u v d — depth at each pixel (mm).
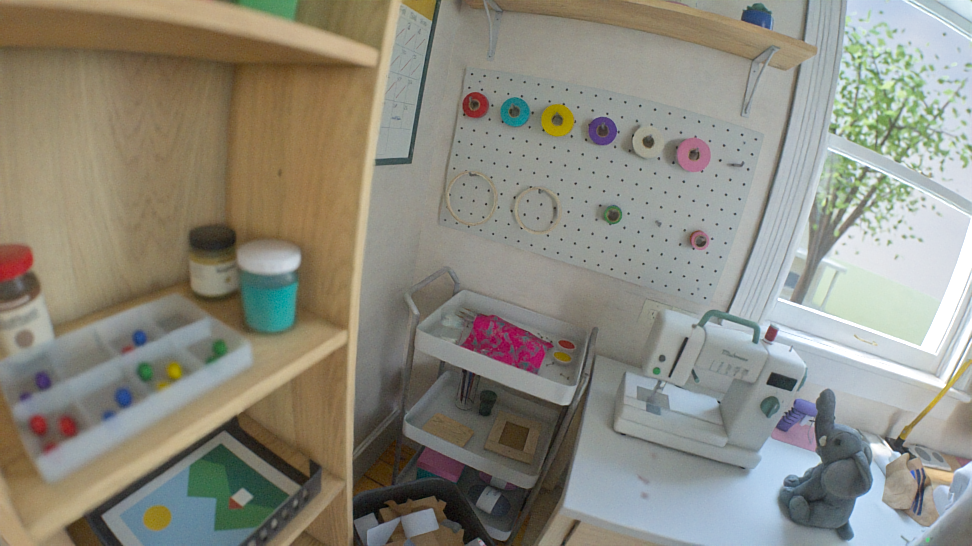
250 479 516
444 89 1133
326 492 544
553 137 1030
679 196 938
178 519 399
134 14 150
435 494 895
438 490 891
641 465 694
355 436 1233
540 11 944
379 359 1257
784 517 540
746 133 831
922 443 724
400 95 918
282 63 424
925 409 651
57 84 247
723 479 657
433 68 1033
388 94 871
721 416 760
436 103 1116
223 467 518
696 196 920
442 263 1279
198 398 300
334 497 610
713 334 706
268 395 599
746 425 681
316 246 465
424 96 1040
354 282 458
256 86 449
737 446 693
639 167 962
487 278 1230
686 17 697
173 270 464
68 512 150
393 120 927
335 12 380
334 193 435
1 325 199
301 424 581
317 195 446
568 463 1282
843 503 461
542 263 1150
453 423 1126
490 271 1220
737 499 600
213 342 354
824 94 720
